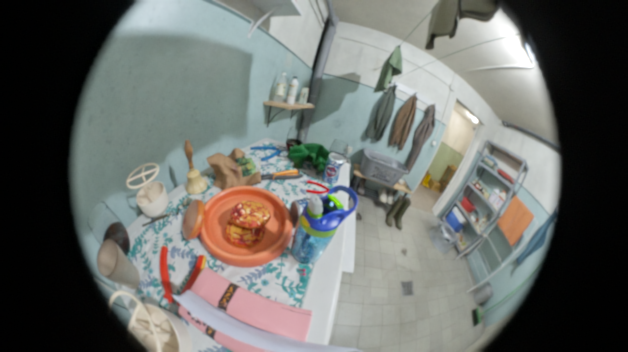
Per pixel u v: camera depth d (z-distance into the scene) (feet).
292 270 0.782
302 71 3.930
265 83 2.472
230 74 1.518
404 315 1.870
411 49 3.426
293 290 0.657
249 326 0.282
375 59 4.144
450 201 5.793
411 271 3.251
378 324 1.766
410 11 1.524
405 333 1.330
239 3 0.755
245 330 0.194
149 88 0.504
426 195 8.787
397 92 4.534
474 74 2.081
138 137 0.569
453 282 2.452
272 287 0.640
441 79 3.521
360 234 4.563
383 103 4.559
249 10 0.984
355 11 2.617
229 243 0.792
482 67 1.378
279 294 0.610
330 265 0.877
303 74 4.117
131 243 0.298
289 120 4.631
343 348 0.179
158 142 0.847
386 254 3.892
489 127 3.250
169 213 0.723
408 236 4.776
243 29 1.179
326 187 1.693
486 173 3.854
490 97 2.210
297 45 2.818
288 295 0.619
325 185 1.791
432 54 3.061
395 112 4.927
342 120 5.660
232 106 1.893
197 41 0.720
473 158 4.361
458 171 5.447
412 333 1.255
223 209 1.024
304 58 3.601
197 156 1.530
